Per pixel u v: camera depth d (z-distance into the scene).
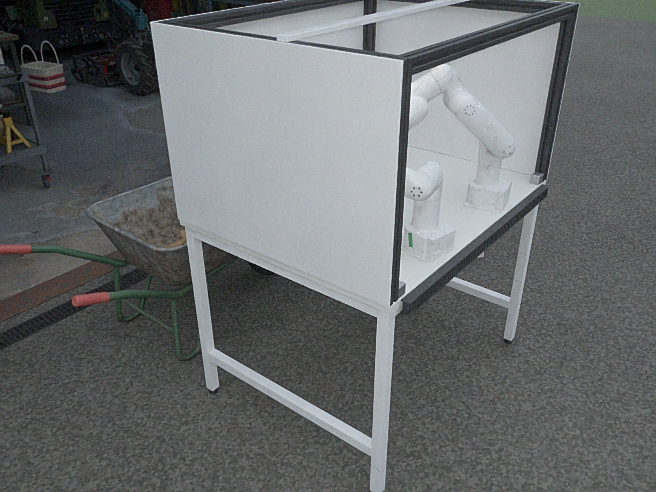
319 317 2.936
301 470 2.136
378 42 2.610
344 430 2.003
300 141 1.581
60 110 6.021
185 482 2.095
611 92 6.461
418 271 1.777
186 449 2.223
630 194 4.165
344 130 1.474
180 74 1.781
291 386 2.512
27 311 2.999
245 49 1.576
